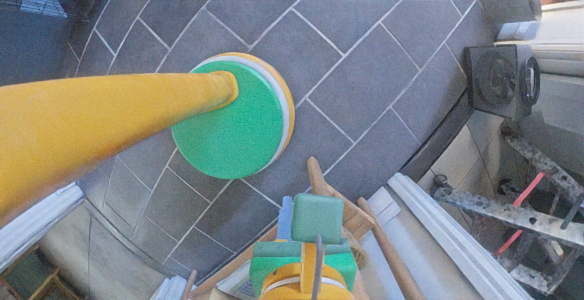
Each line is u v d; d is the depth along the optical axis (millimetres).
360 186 827
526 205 675
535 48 456
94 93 92
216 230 826
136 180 730
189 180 752
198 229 821
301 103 720
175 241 834
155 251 849
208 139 535
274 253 141
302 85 704
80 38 514
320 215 88
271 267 124
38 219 330
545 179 945
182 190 761
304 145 758
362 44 684
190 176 748
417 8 659
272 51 664
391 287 463
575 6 248
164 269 893
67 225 762
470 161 873
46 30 312
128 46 582
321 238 80
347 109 739
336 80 709
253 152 556
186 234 826
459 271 342
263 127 542
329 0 633
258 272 119
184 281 906
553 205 418
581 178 514
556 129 537
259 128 541
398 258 478
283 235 179
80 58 541
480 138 845
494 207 542
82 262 882
